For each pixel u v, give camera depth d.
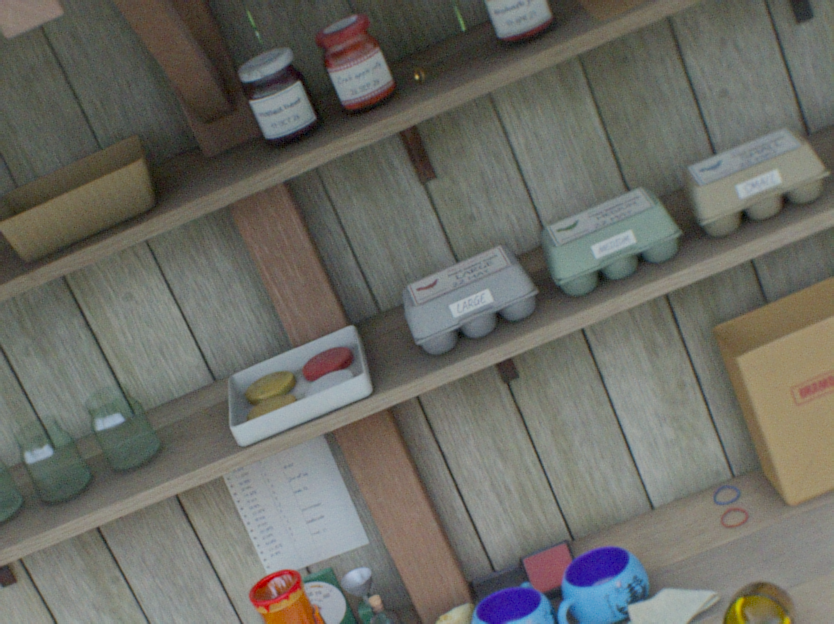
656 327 2.422
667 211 2.293
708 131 2.319
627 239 2.138
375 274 2.374
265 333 2.400
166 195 2.154
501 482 2.503
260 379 2.321
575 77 2.282
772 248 2.117
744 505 2.439
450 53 2.182
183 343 2.401
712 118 2.311
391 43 2.254
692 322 2.421
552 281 2.251
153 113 2.277
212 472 2.200
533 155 2.320
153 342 2.398
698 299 2.408
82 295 2.368
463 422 2.464
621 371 2.445
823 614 2.165
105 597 2.548
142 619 2.564
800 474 2.371
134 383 2.420
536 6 2.065
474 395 2.449
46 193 2.219
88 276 2.358
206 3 2.195
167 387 2.425
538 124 2.304
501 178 2.330
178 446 2.283
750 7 2.256
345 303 2.389
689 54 2.277
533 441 2.481
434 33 2.252
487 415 2.461
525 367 2.436
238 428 2.184
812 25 2.269
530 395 2.452
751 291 2.407
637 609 2.300
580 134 2.312
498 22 2.081
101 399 2.428
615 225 2.137
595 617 2.308
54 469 2.386
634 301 2.136
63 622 2.561
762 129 2.319
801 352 2.304
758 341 2.409
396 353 2.256
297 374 2.319
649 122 2.309
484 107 2.292
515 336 2.155
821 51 2.283
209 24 2.160
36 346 2.394
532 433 2.475
